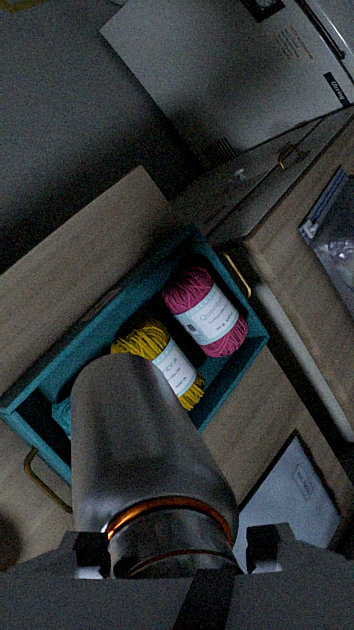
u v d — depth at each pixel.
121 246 0.633
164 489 0.184
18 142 1.530
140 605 0.101
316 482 0.769
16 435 0.528
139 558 0.155
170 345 0.568
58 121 1.623
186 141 1.885
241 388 0.725
